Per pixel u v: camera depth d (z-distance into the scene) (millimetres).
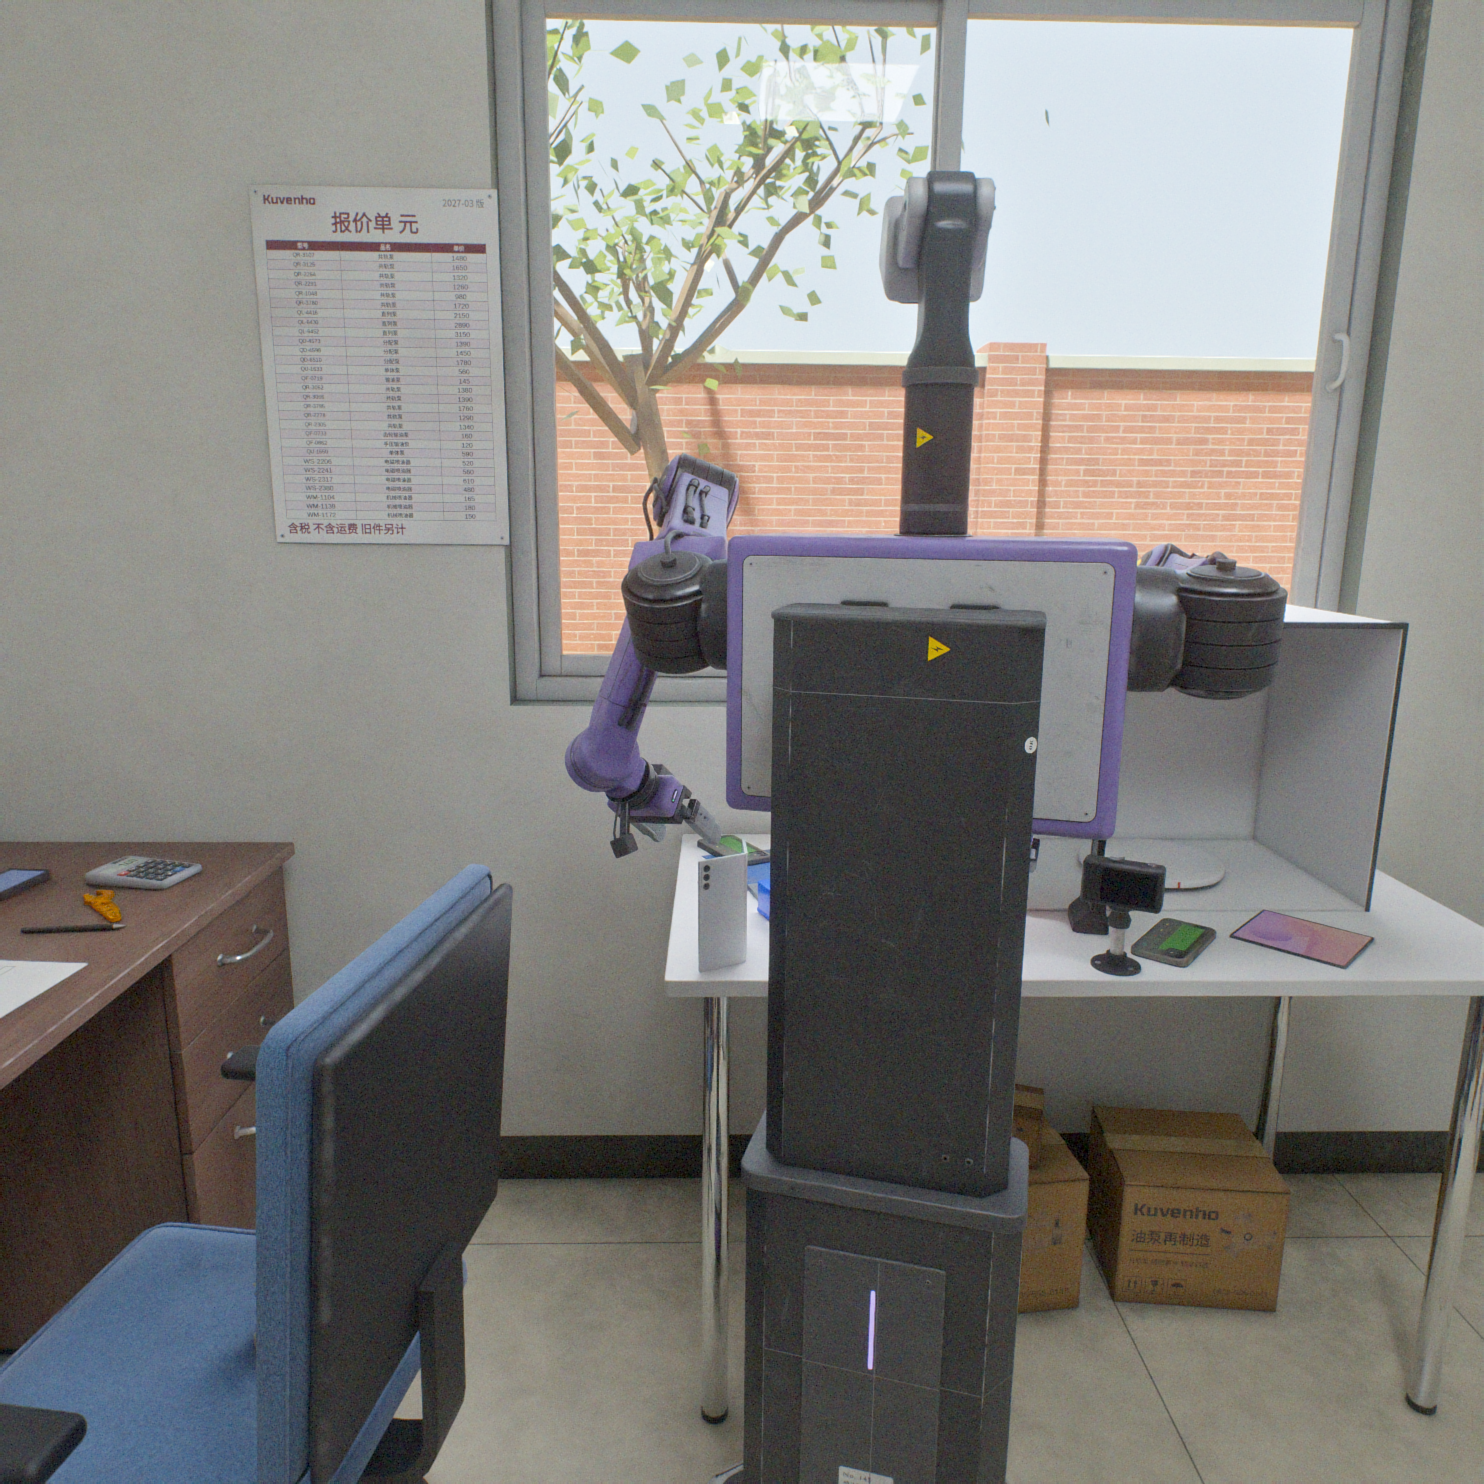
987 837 778
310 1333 868
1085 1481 1529
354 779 2024
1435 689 2043
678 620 988
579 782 1314
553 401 1993
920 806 786
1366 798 1683
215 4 1752
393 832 2047
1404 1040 2194
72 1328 1188
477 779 2030
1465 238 1877
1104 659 840
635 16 1872
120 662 1967
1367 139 1902
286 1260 828
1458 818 2098
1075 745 859
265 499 1914
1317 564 2055
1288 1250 2015
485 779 2030
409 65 1778
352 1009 879
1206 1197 1823
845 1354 875
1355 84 1883
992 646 750
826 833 809
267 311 1845
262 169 1804
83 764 2004
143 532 1921
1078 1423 1626
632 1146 2197
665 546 1013
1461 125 1839
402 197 1814
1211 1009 2168
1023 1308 1844
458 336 1862
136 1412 1071
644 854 2069
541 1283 1908
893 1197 837
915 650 765
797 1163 871
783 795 818
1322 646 1809
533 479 2014
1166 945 1519
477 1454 1561
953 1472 873
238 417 1885
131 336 1853
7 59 1760
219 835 2039
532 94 1886
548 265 1945
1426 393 1930
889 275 942
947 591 862
